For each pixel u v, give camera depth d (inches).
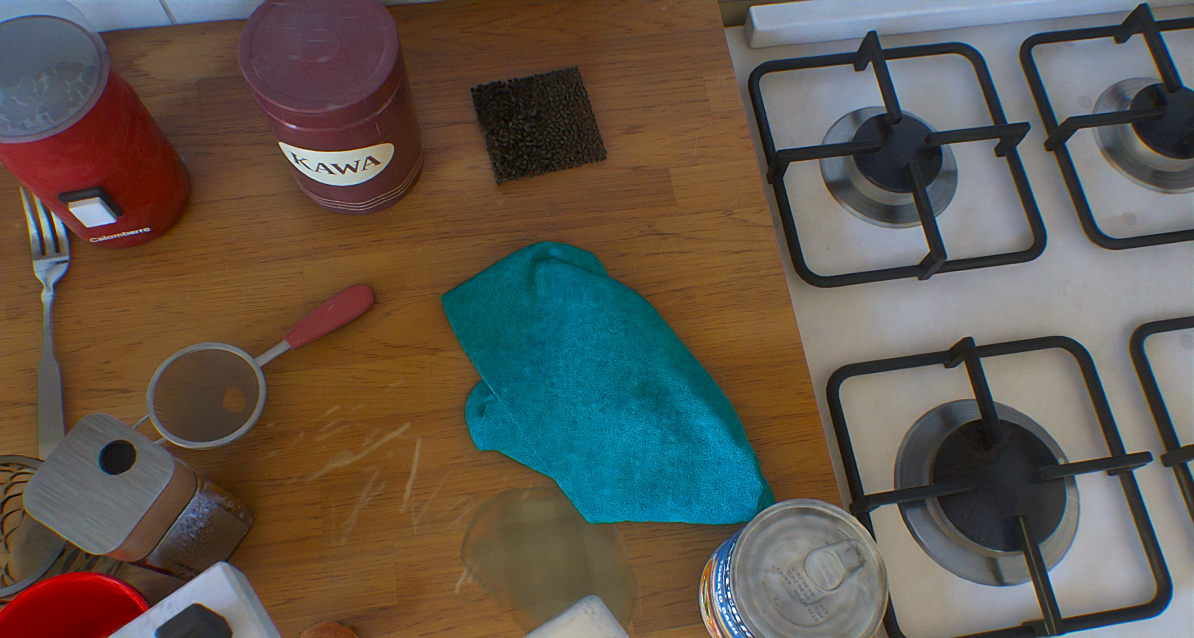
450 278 26.96
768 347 26.74
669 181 28.48
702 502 24.26
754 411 26.04
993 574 26.65
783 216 29.82
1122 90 32.84
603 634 10.68
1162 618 26.59
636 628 23.84
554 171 28.14
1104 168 31.82
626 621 23.88
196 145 28.04
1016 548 26.12
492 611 23.79
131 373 25.47
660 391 25.24
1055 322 29.69
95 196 23.72
